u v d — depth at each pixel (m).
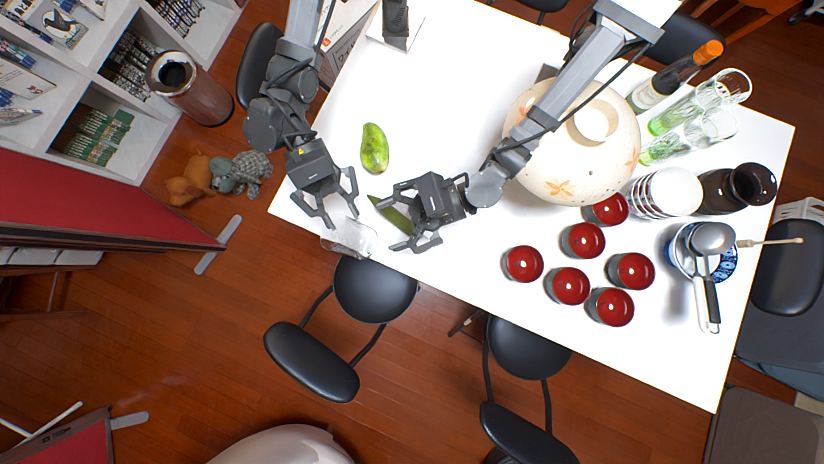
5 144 0.942
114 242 0.844
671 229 0.687
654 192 0.632
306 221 0.686
